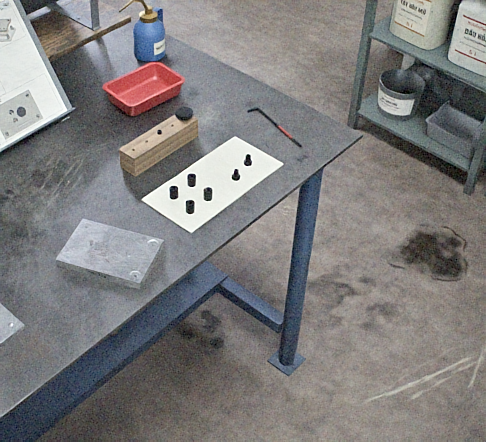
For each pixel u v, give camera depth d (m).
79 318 1.293
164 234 1.445
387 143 3.007
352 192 2.792
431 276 2.516
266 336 2.312
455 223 2.702
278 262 2.530
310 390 2.181
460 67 2.619
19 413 1.890
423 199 2.784
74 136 1.641
